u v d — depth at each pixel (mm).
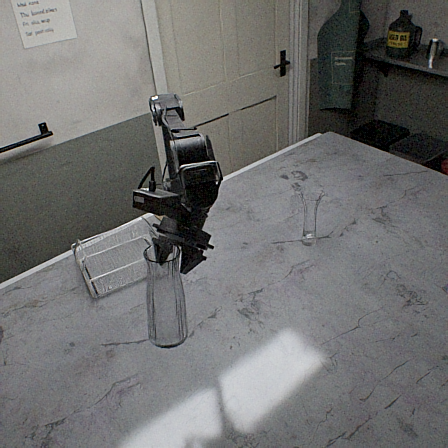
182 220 776
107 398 1035
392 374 1029
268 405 991
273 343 1132
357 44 2680
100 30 1678
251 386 1035
